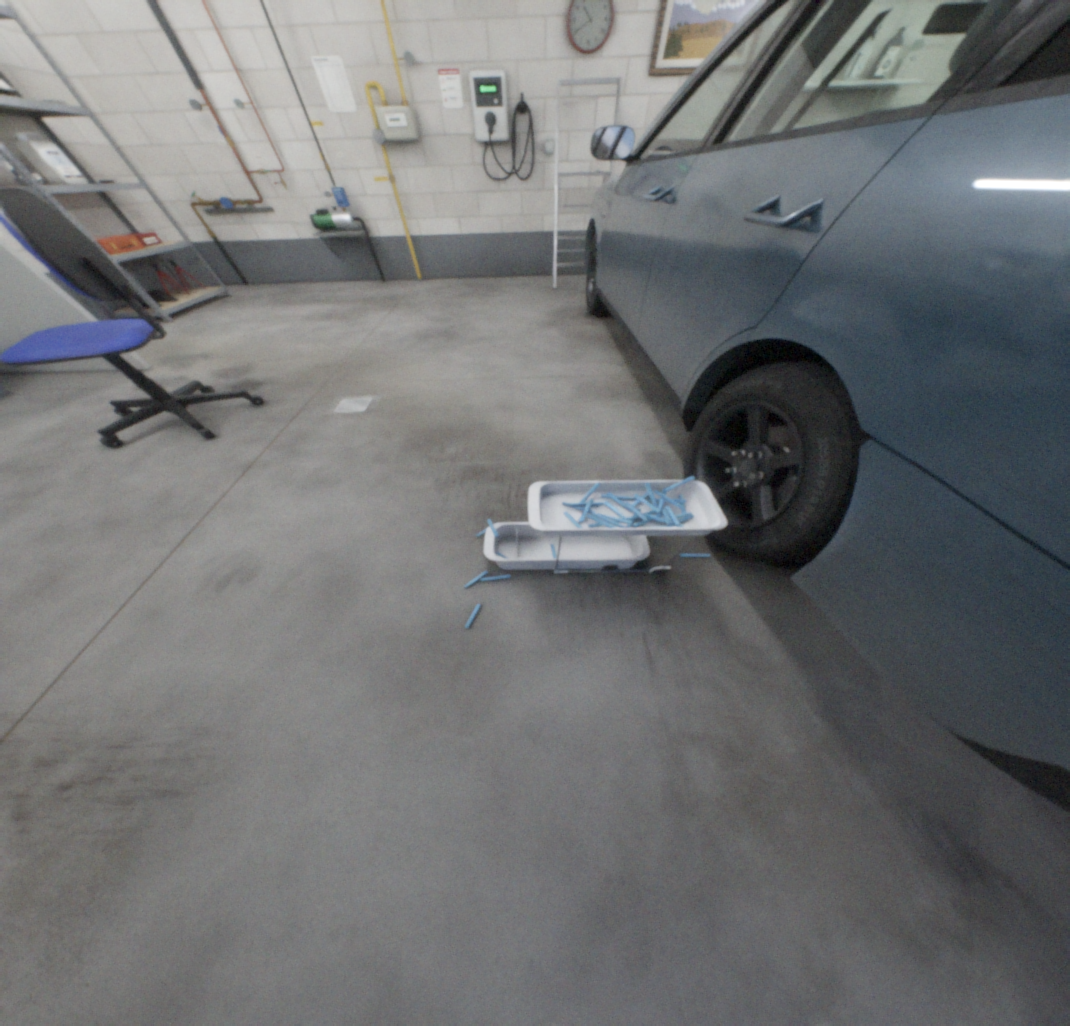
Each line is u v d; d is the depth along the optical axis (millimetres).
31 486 1311
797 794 620
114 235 2598
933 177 429
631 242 1496
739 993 472
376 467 1346
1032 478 334
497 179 3024
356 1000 475
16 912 540
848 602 557
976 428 373
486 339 2353
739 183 797
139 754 686
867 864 556
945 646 429
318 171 2994
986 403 365
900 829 584
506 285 3464
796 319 602
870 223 493
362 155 2909
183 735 708
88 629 882
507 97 2636
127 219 2868
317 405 1725
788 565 973
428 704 739
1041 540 332
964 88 424
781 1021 456
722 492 962
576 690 752
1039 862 553
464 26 2355
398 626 869
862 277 497
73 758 684
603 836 587
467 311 2842
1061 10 362
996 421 358
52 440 1545
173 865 574
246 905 540
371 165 2964
